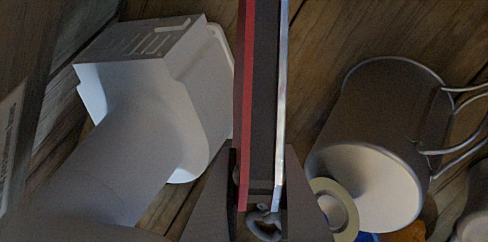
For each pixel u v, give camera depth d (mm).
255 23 196
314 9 556
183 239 190
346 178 504
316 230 190
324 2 548
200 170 625
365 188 502
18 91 479
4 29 396
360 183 501
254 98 197
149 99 591
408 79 531
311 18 563
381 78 534
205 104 592
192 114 583
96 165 536
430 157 499
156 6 626
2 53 415
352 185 506
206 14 608
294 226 192
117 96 608
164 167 579
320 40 573
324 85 601
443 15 509
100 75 602
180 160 609
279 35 196
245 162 195
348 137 484
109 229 460
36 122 568
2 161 537
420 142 485
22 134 551
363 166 490
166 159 581
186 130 597
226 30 610
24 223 491
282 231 209
